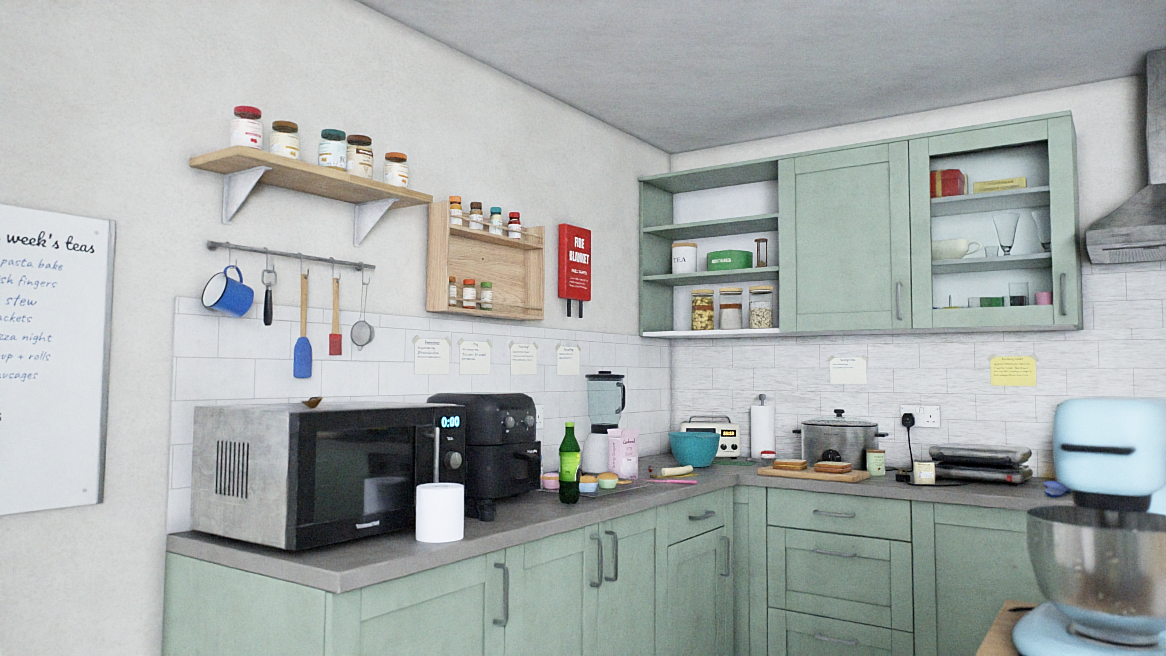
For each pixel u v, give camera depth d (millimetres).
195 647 1704
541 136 3015
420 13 2373
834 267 3078
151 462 1776
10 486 1540
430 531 1731
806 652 2797
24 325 1569
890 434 3219
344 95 2252
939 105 3149
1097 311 2843
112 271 1705
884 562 2667
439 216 2468
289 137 1940
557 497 2370
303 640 1502
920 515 2605
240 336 1956
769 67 2772
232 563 1645
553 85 2958
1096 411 1021
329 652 1461
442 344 2532
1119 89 2850
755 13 2359
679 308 3792
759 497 2919
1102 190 2861
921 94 3027
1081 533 994
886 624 2646
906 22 2412
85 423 1655
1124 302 2800
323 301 2171
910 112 3235
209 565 1691
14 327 1554
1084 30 2460
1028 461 2938
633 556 2366
